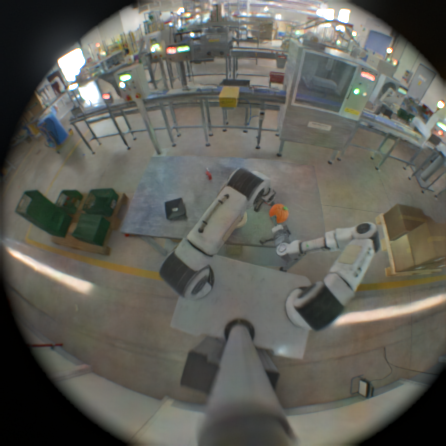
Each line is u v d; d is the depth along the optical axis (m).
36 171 2.434
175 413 0.878
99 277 1.587
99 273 1.607
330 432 0.632
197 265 0.389
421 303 1.483
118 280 1.596
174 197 1.051
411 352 1.216
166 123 2.094
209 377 0.271
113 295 1.519
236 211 0.417
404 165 2.609
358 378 1.182
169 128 2.184
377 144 2.803
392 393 0.874
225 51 2.682
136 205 1.022
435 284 1.576
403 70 3.486
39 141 3.124
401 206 1.590
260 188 0.433
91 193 1.919
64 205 1.817
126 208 1.985
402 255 1.468
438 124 1.278
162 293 1.576
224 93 1.568
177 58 1.445
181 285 0.376
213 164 1.176
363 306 1.535
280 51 2.927
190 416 0.882
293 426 0.795
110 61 6.533
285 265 1.494
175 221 0.980
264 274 0.541
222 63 4.632
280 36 8.482
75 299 1.435
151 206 1.020
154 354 1.302
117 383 1.093
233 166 1.170
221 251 1.536
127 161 2.360
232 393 0.077
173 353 1.326
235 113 2.918
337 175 2.309
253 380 0.097
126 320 1.421
